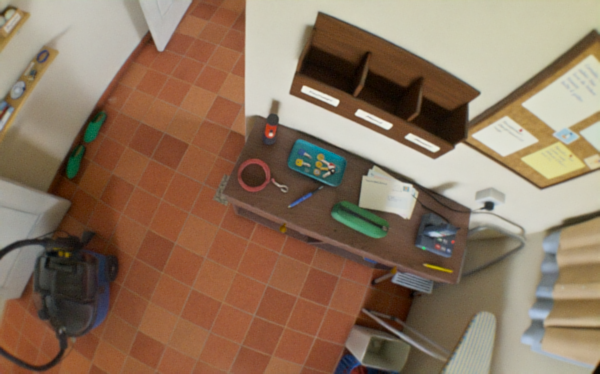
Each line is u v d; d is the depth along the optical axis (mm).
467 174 761
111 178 1687
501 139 534
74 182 1651
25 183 1322
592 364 284
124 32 1747
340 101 550
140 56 2011
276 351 1426
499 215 893
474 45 394
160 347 1373
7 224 1085
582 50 246
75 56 1399
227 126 1870
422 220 910
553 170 507
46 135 1398
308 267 1611
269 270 1590
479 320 744
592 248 486
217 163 1781
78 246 1340
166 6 1844
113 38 1665
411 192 929
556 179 526
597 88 272
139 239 1581
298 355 1424
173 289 1503
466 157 690
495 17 326
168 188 1702
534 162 529
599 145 349
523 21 300
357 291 1577
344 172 961
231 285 1543
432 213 935
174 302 1478
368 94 615
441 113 578
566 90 325
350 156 983
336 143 968
